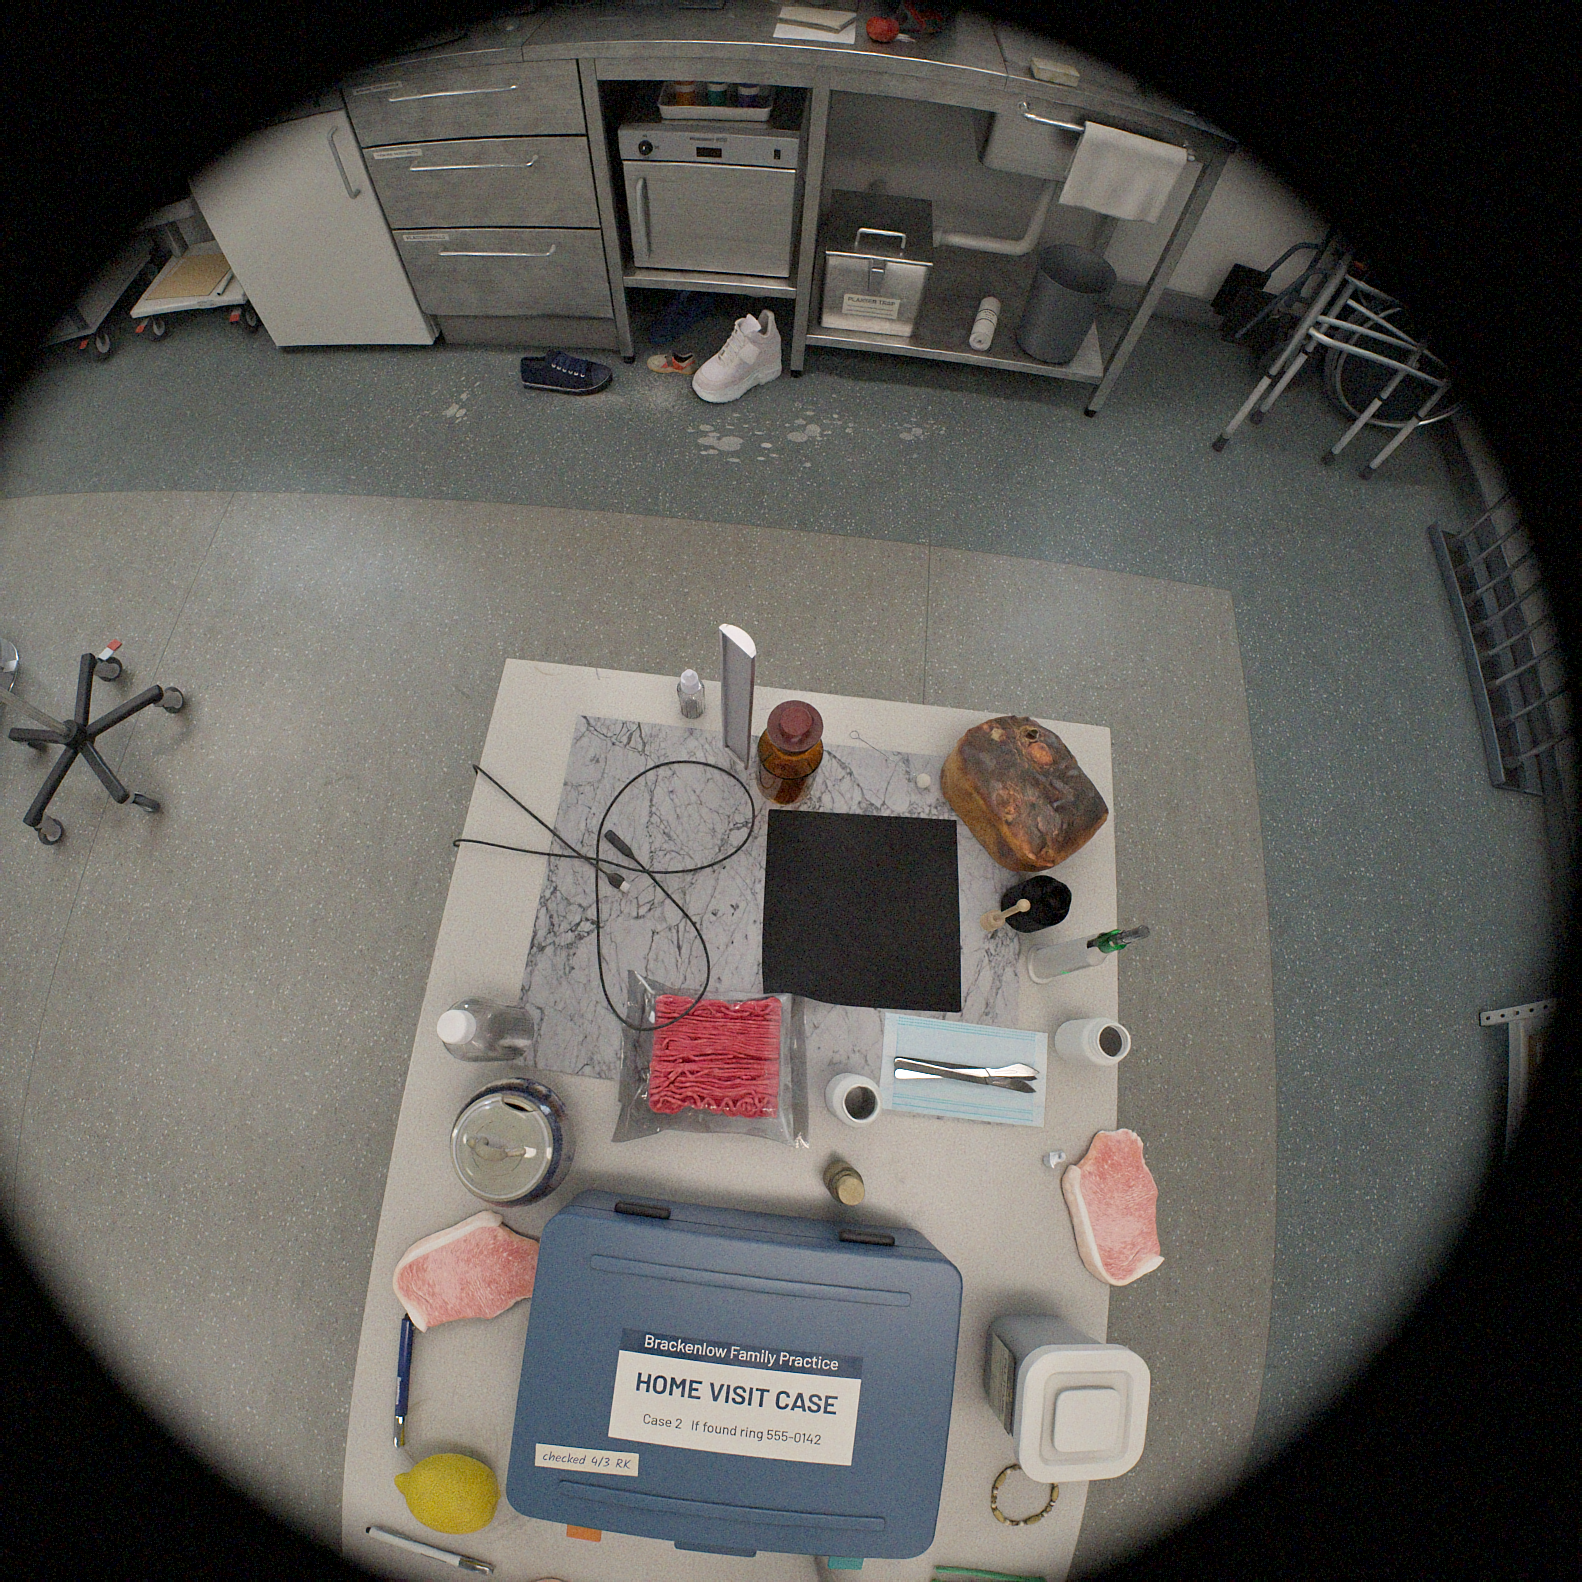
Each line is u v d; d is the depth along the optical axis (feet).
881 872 2.667
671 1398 1.813
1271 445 6.747
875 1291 1.895
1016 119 4.504
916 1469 1.754
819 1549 1.685
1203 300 7.012
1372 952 5.186
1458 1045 4.947
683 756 2.807
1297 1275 4.482
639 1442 1.777
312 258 5.937
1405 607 6.180
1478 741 5.761
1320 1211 4.613
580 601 6.067
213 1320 4.361
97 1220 4.523
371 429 6.680
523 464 6.521
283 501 6.420
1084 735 2.853
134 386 7.000
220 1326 4.351
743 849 2.695
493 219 5.535
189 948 5.153
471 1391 2.142
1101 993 2.547
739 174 5.157
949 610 6.062
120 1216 4.544
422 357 6.982
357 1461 2.052
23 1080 4.805
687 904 2.631
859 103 5.799
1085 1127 2.408
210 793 5.532
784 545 6.250
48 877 5.304
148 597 6.110
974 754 2.509
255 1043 4.954
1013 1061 2.463
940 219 6.789
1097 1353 1.792
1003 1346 2.023
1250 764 5.659
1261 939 5.223
